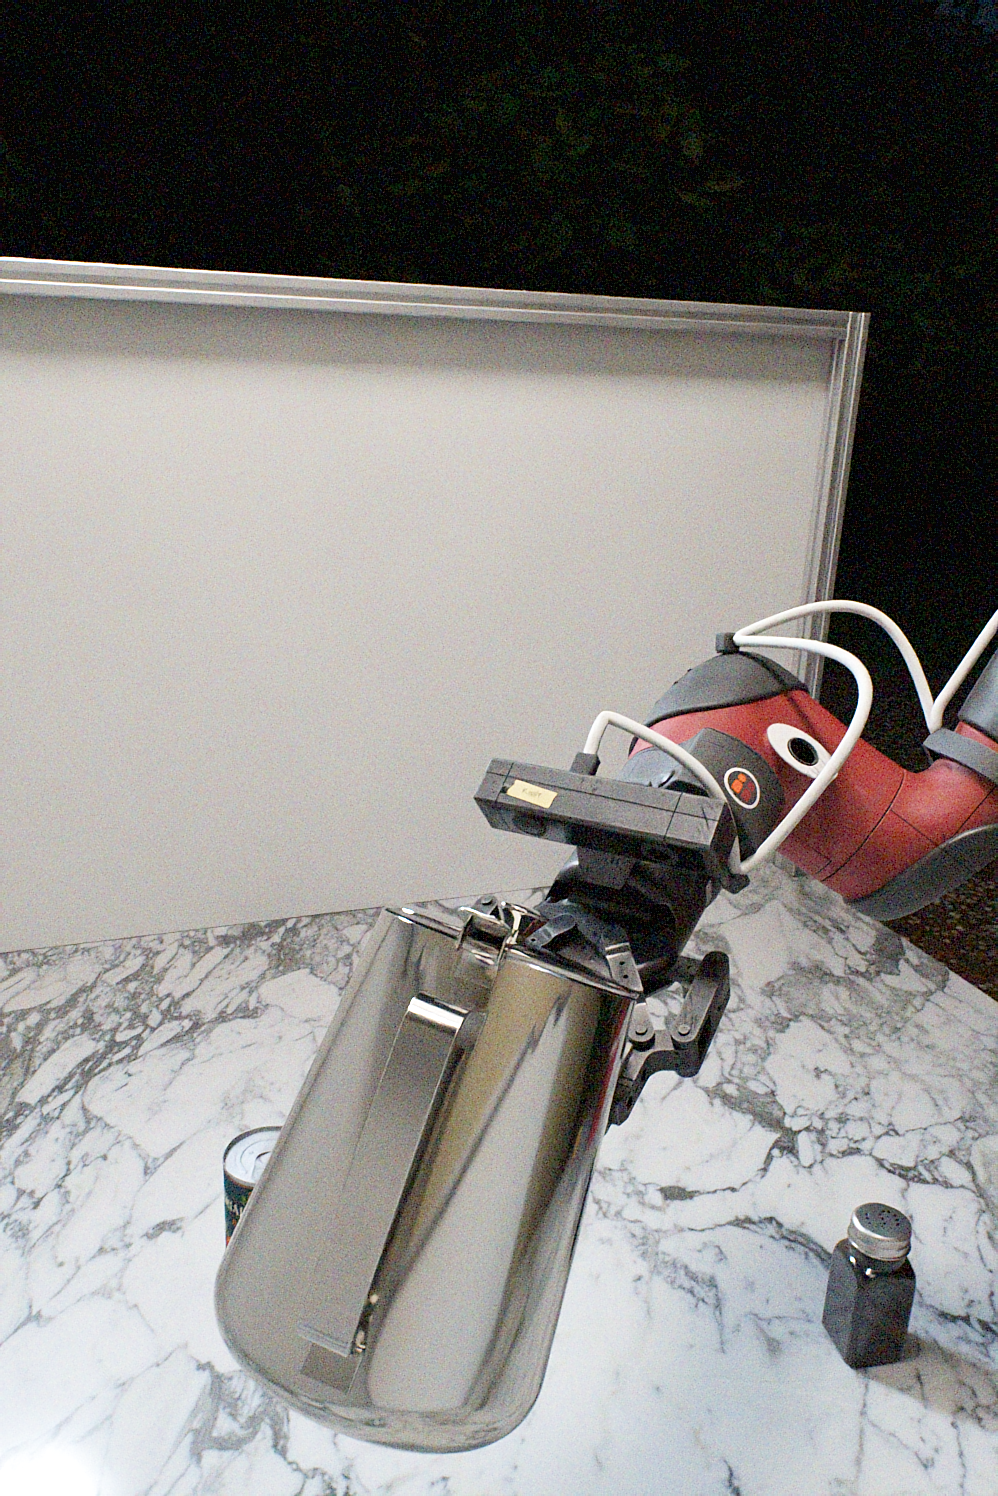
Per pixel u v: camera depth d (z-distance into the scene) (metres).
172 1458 0.757
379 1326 0.431
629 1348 0.857
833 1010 1.314
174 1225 0.954
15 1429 0.772
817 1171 1.053
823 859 0.721
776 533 1.540
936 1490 0.760
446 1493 0.742
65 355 1.189
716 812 0.557
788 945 1.455
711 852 0.552
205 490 1.276
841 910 1.554
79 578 1.258
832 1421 0.806
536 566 1.437
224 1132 1.067
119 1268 0.908
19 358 1.176
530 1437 0.783
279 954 1.377
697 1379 0.834
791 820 0.625
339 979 1.330
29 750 1.294
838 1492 0.755
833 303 5.885
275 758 1.395
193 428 1.252
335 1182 0.449
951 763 0.717
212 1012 1.254
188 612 1.308
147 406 1.230
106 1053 1.175
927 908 3.298
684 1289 0.913
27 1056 1.164
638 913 0.614
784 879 1.638
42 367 1.185
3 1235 0.935
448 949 0.463
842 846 0.712
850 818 0.707
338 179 5.109
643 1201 1.005
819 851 0.719
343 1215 0.404
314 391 1.284
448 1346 0.434
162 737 1.340
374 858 1.479
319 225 5.552
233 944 1.395
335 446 1.310
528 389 1.366
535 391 1.370
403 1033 0.409
